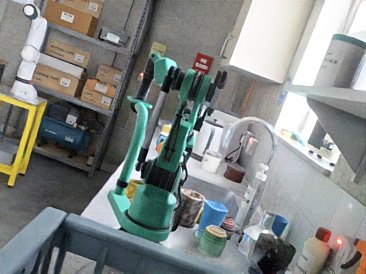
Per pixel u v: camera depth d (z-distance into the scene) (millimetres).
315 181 1298
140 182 1355
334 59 943
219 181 2032
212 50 4540
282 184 1621
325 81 951
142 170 858
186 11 4478
